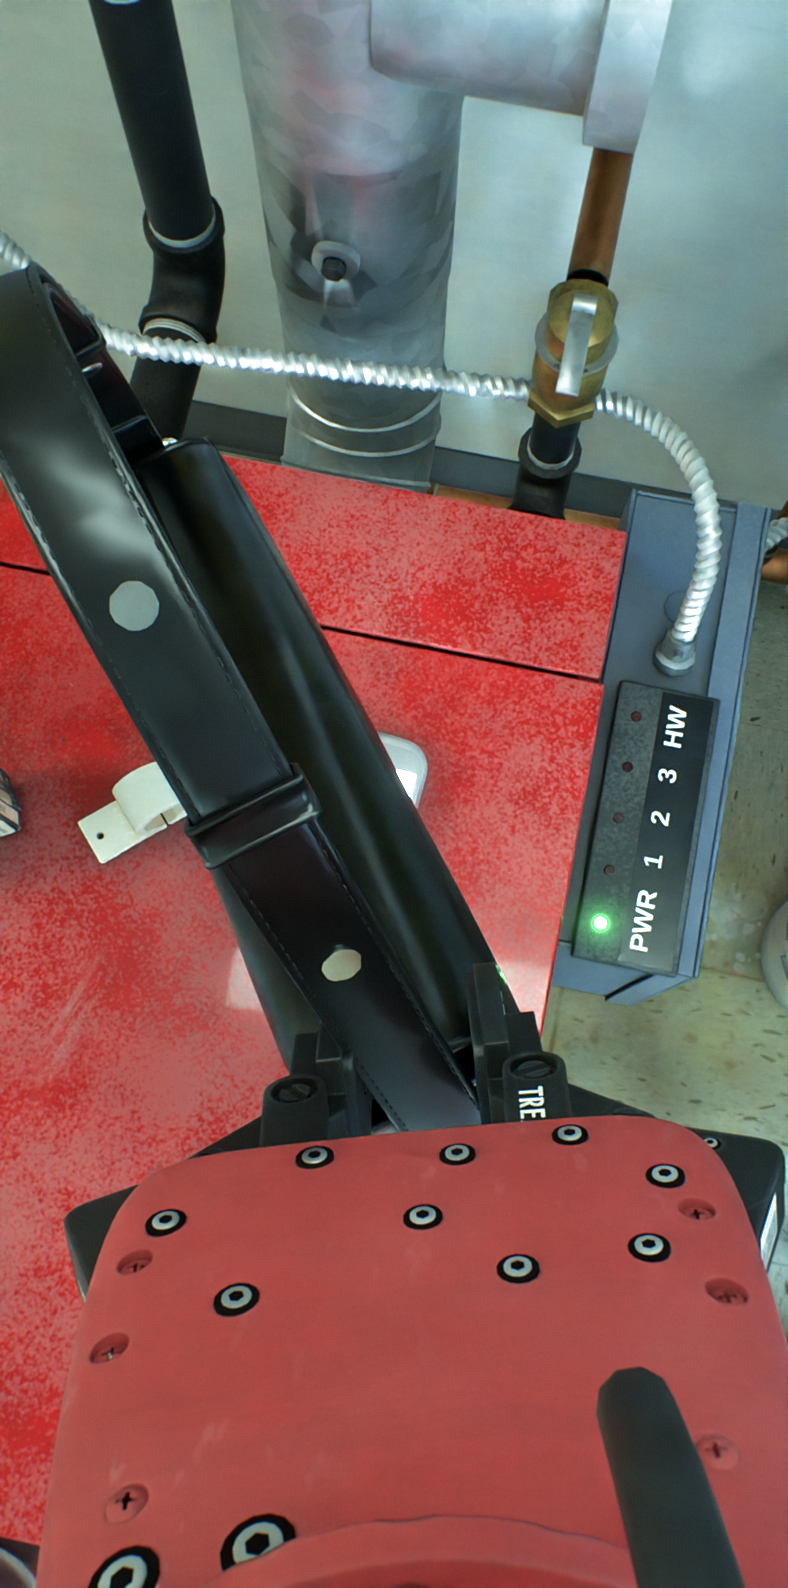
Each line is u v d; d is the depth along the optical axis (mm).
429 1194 198
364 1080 270
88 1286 215
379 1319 171
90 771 690
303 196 646
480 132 1063
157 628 212
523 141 1063
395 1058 268
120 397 424
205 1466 152
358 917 240
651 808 701
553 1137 212
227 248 1281
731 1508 141
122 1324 181
